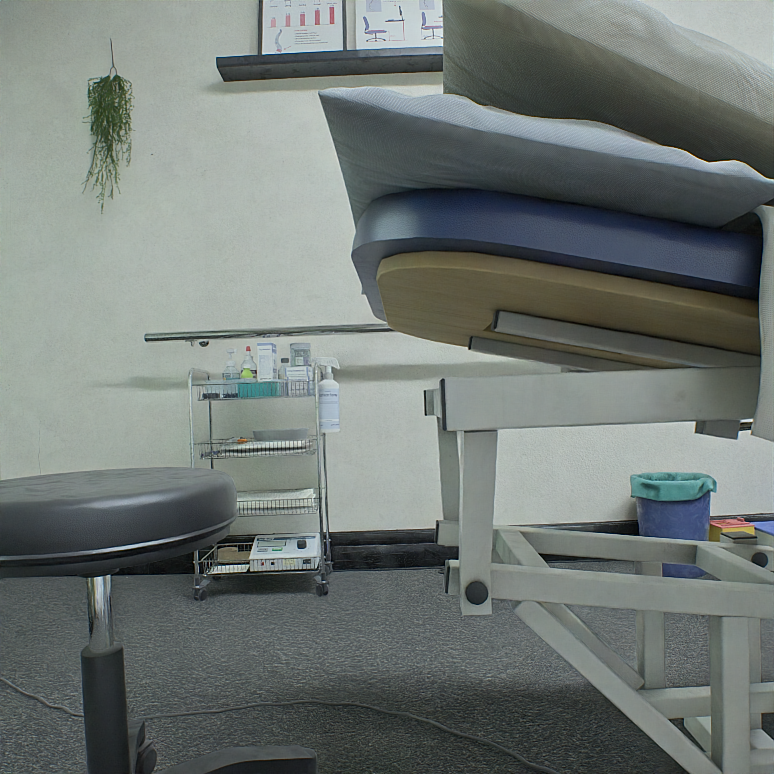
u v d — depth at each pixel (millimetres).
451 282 508
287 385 1924
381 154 421
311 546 1972
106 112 2246
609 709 1143
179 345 2263
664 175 385
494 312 618
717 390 466
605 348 593
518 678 1295
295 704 1216
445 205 431
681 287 441
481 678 1303
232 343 2261
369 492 2243
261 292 2264
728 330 500
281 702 1227
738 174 376
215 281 2267
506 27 401
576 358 829
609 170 390
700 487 1898
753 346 550
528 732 1078
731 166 379
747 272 410
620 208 435
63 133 2287
